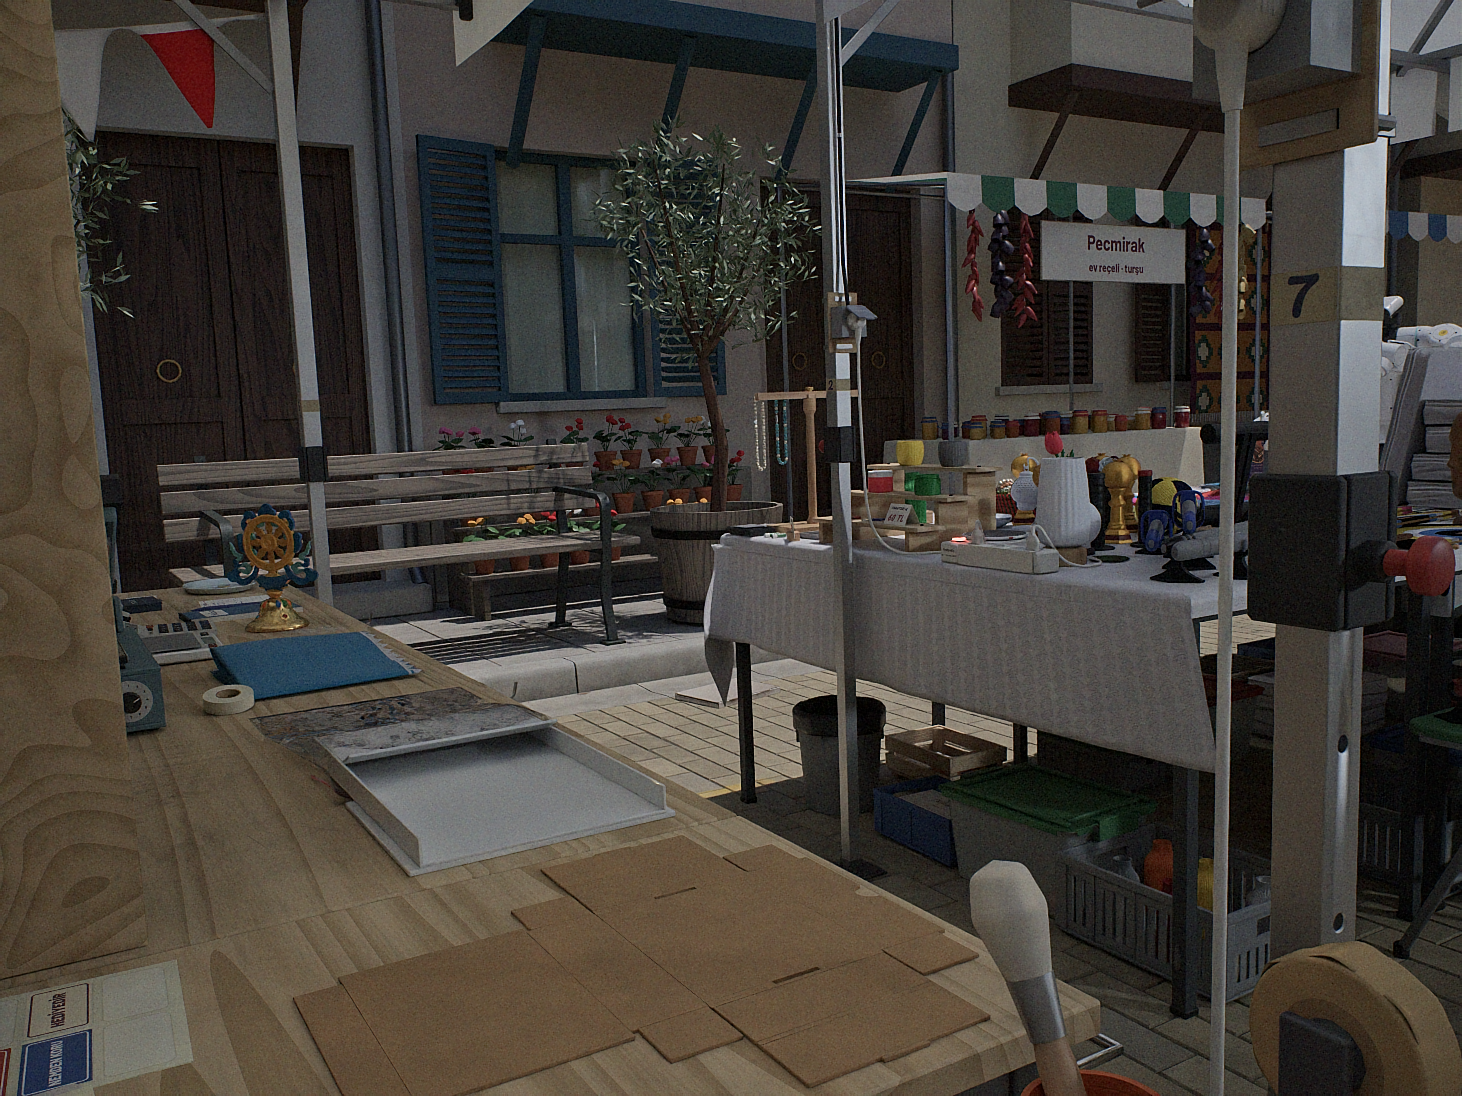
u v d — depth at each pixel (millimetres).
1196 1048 2012
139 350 5768
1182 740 2024
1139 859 2572
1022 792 2700
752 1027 647
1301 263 621
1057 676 2258
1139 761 3356
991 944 457
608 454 6541
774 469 7666
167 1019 685
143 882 897
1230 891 2442
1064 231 6268
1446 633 2425
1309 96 602
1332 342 611
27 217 716
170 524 4647
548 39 6378
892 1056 614
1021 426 6886
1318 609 624
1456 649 4006
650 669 4934
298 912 831
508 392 6562
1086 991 2220
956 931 761
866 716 3178
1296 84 595
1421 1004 438
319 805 1063
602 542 5086
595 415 6874
